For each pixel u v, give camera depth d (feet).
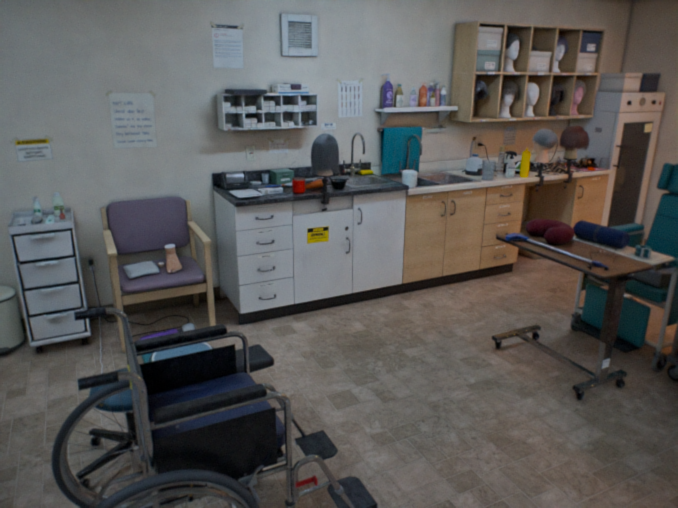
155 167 12.272
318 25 13.016
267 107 12.460
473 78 14.301
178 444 5.155
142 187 12.269
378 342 11.657
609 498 7.398
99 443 8.380
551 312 13.193
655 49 16.880
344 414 9.183
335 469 7.904
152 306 13.145
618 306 9.235
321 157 11.688
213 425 5.268
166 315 12.883
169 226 12.406
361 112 14.179
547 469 7.934
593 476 7.802
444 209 13.952
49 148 11.225
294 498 5.881
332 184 12.651
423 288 14.564
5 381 10.091
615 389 9.971
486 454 8.239
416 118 14.984
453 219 14.180
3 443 8.408
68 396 9.638
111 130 11.652
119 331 11.050
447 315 12.988
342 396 9.695
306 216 12.239
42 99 10.927
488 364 10.802
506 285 14.867
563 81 16.267
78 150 11.478
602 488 7.576
